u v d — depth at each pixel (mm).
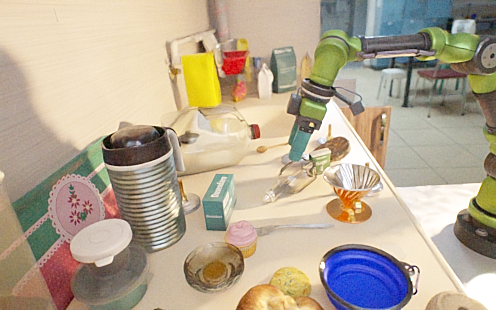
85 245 449
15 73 486
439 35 574
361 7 8060
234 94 1559
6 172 463
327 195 738
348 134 1077
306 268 535
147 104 984
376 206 684
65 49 605
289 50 1646
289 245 590
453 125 3413
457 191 1040
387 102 4253
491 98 645
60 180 565
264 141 1073
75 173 607
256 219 672
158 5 1111
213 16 2041
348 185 684
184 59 1168
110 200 683
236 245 552
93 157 669
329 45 548
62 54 596
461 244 817
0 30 462
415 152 2876
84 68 663
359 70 6646
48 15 562
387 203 691
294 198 736
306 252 570
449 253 791
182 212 625
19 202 467
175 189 593
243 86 1574
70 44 620
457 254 786
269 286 440
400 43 575
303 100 597
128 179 525
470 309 364
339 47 544
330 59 563
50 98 560
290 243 595
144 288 500
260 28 2052
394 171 2577
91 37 693
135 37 915
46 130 547
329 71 573
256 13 2016
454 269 743
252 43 2095
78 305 498
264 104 1503
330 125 980
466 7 6219
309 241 596
